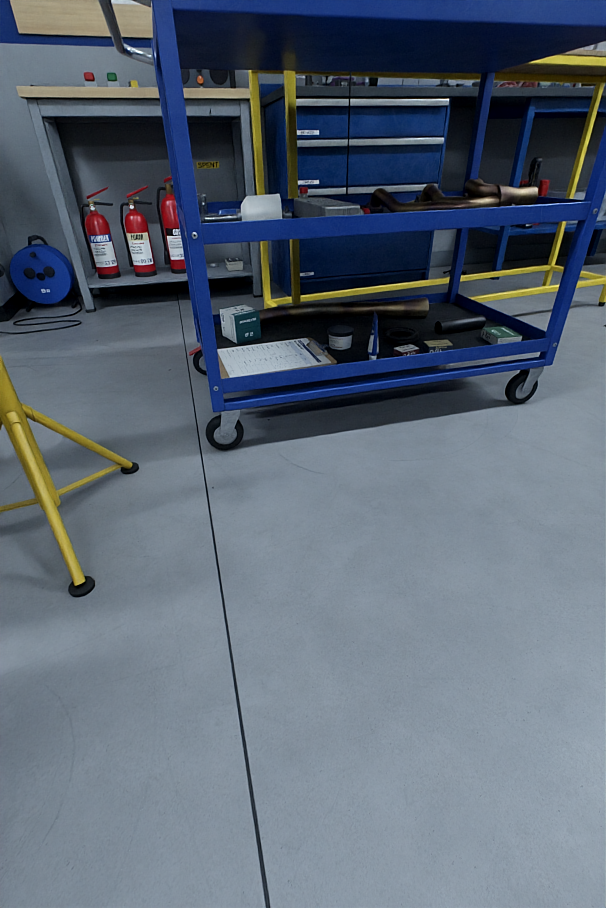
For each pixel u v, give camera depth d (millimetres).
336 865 484
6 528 946
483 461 1114
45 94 1836
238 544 891
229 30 835
